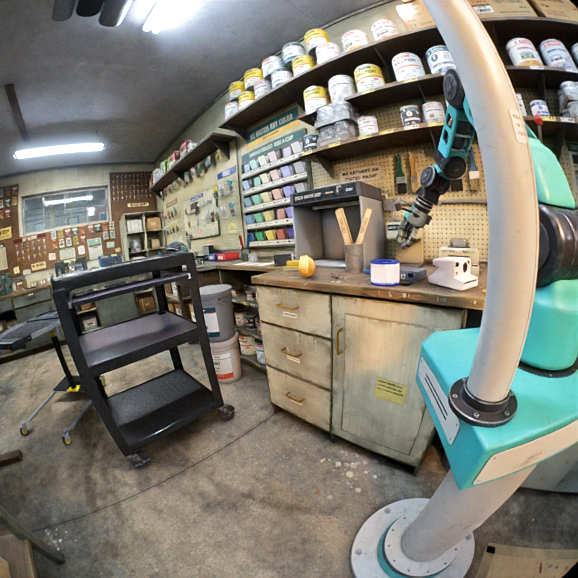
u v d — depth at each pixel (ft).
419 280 2.530
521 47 0.921
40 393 4.328
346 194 3.510
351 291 2.654
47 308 7.244
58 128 4.996
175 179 9.913
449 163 1.497
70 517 1.409
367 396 2.774
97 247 10.275
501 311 0.481
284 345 3.716
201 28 3.165
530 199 0.363
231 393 5.268
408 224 2.208
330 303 2.930
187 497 2.440
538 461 0.355
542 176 0.533
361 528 1.741
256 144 5.966
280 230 5.776
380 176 3.970
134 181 11.262
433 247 3.623
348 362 2.896
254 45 4.153
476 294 1.777
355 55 2.826
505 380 0.480
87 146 6.282
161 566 1.205
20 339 2.598
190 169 8.793
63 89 3.325
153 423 3.368
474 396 0.562
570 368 0.485
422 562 0.917
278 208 5.855
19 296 6.175
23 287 6.838
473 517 0.670
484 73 0.311
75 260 9.314
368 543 1.501
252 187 6.224
